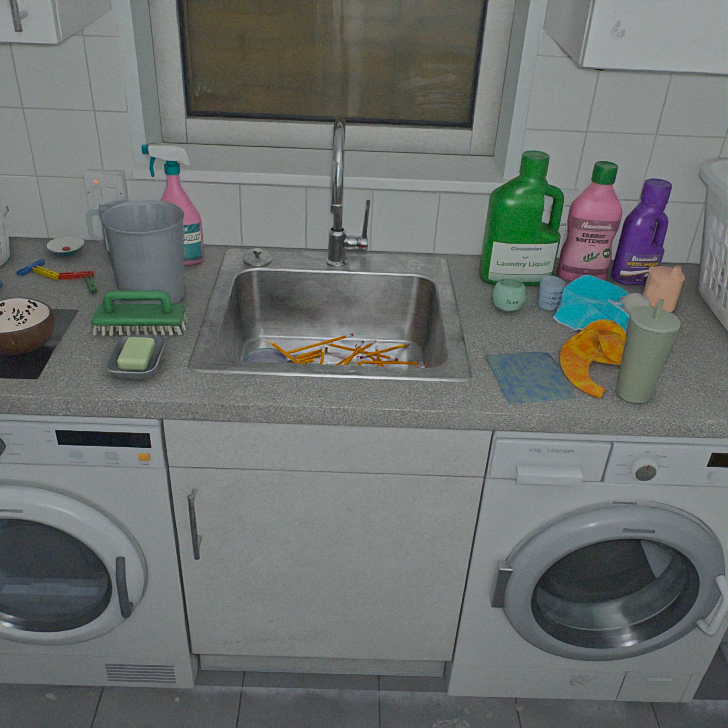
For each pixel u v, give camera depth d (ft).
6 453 4.716
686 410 4.480
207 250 5.949
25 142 5.588
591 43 4.177
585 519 4.912
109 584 5.255
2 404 4.367
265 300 5.842
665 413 4.447
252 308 5.855
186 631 5.703
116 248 4.915
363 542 5.164
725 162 5.488
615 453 4.695
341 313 5.896
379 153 6.085
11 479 4.872
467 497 4.931
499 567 5.172
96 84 5.359
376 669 6.294
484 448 4.703
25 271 5.501
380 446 4.698
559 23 4.736
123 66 5.299
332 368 4.675
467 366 4.743
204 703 6.056
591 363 4.851
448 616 5.587
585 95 5.387
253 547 5.196
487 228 5.509
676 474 4.788
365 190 5.782
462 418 4.409
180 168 5.636
